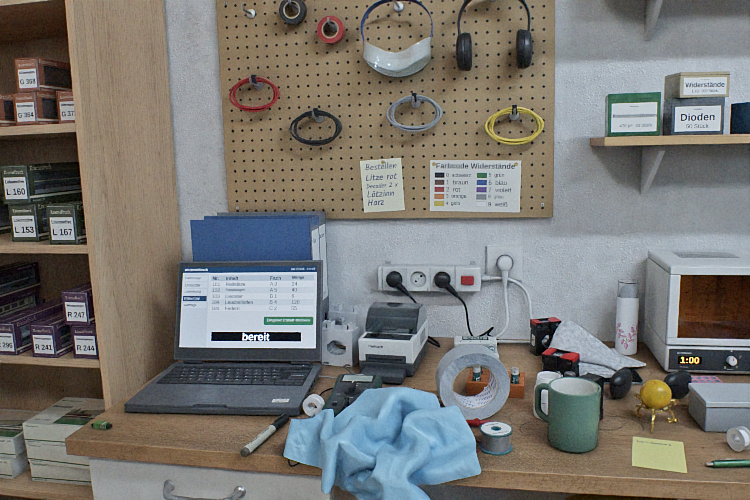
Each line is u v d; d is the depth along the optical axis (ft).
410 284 4.935
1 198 5.089
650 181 4.415
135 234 4.660
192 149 5.240
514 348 4.754
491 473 2.986
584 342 4.175
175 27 5.095
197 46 5.087
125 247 4.532
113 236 4.386
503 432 3.137
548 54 4.539
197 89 5.146
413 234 5.009
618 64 4.522
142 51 4.732
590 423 3.080
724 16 4.337
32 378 5.832
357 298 5.183
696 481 2.811
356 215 5.003
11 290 5.268
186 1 5.042
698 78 3.958
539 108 4.613
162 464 3.425
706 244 4.609
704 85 3.964
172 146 5.197
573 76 4.593
